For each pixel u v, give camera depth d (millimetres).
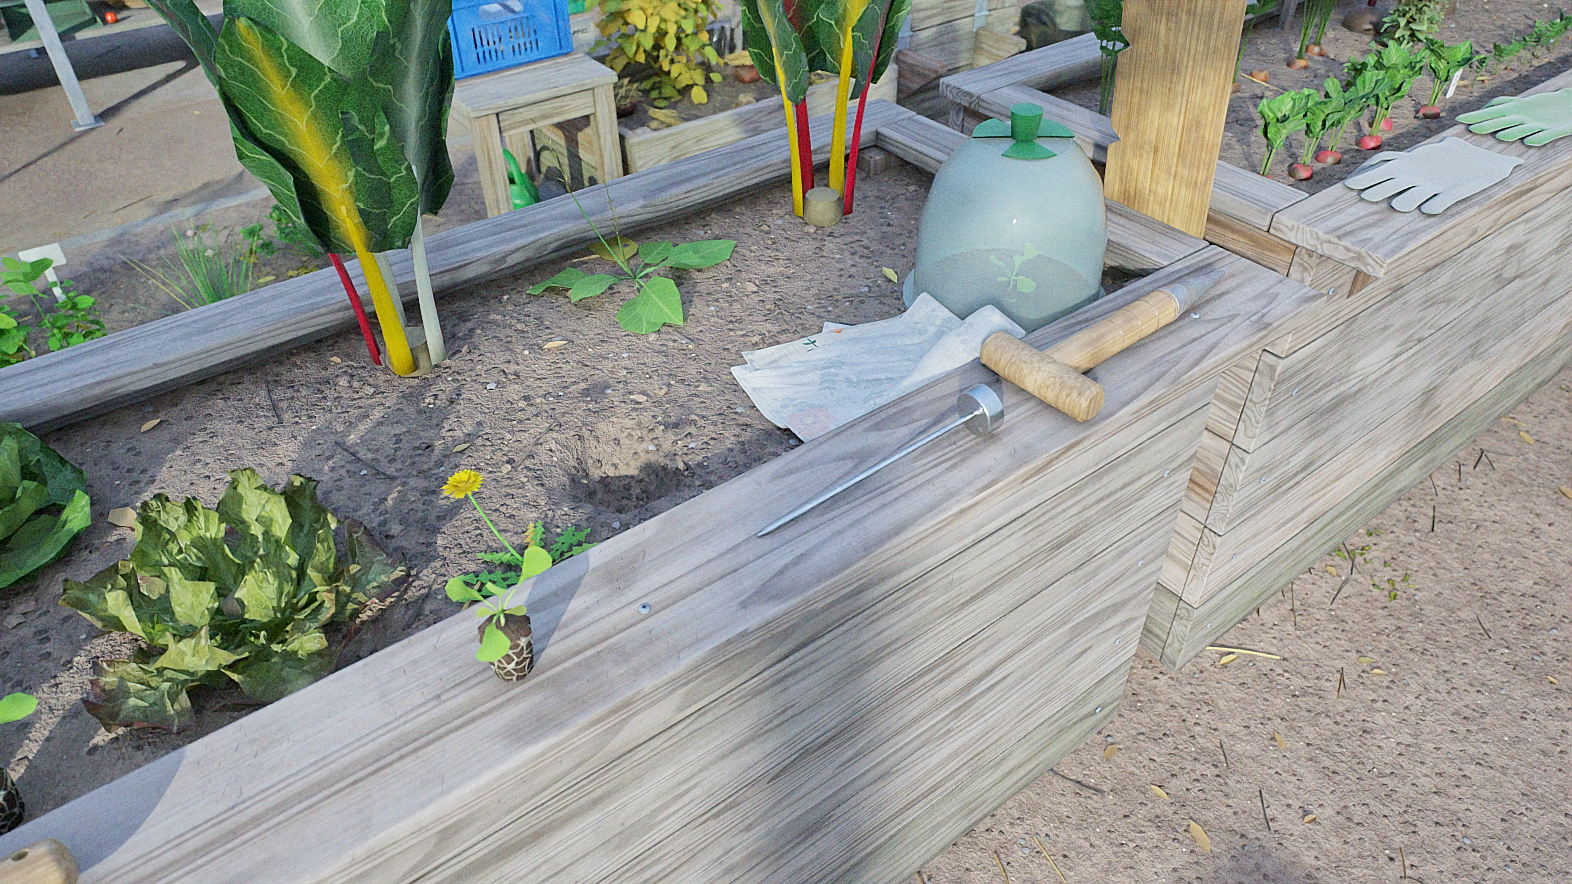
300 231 874
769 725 909
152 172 2940
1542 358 1975
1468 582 1691
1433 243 1101
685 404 949
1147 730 1479
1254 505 1396
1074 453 842
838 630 900
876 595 910
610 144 2366
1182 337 943
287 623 726
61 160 3008
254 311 991
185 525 719
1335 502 1622
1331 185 1292
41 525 821
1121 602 1275
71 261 2549
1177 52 1002
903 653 994
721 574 721
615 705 639
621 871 881
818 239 1202
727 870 997
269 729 625
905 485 791
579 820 805
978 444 828
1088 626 1248
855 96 1109
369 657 667
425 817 584
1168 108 1041
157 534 719
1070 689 1323
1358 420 1485
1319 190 1278
